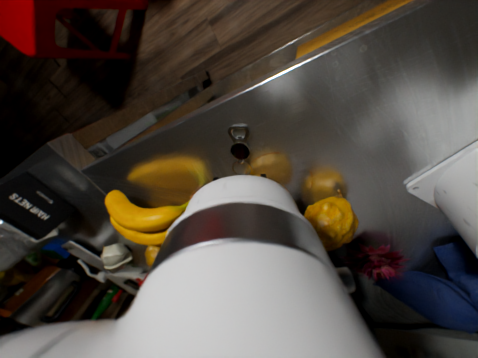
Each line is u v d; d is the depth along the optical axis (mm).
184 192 339
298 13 734
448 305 277
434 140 186
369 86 172
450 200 188
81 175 390
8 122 1627
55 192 470
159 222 273
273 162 250
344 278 76
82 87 1206
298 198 280
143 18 877
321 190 260
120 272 792
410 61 154
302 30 763
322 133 210
